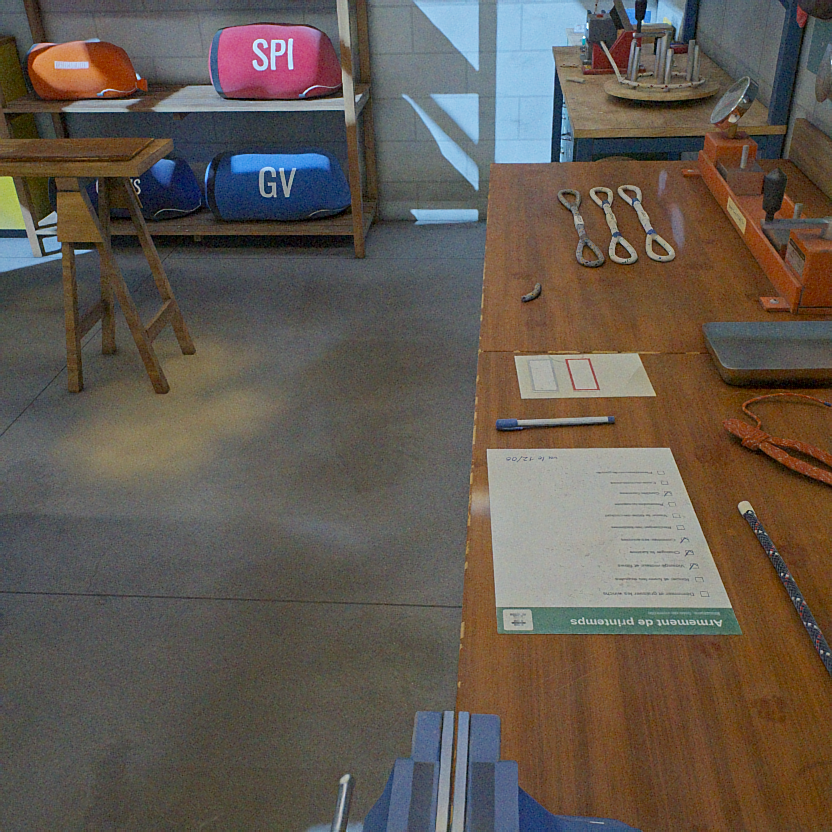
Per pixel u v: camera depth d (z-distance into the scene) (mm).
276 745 1781
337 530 2371
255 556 2289
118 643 2039
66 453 2747
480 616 799
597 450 1025
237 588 2186
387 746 1770
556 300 1402
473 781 508
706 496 944
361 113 4333
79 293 3863
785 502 931
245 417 2902
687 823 620
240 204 4117
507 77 4193
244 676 1940
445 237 4344
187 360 3273
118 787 1711
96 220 2777
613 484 966
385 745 1772
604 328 1308
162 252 4280
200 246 4338
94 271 4087
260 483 2573
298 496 2511
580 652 758
